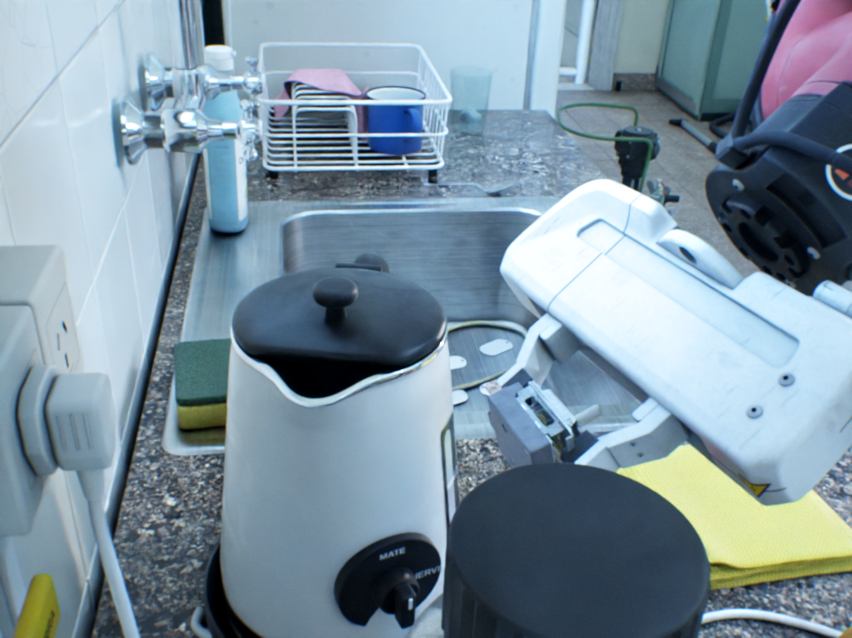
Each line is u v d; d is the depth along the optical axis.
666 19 4.974
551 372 1.156
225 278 0.987
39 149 0.527
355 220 1.176
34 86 0.521
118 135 0.768
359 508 0.473
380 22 1.536
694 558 0.219
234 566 0.524
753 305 0.375
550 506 0.234
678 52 4.858
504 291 1.255
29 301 0.368
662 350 0.384
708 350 0.372
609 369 0.431
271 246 1.064
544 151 1.422
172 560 0.620
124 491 0.733
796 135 0.356
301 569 0.489
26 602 0.252
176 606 0.584
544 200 1.230
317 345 0.457
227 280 0.983
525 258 0.466
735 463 0.338
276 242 1.075
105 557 0.396
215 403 0.738
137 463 0.709
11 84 0.478
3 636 0.406
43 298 0.381
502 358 1.194
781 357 0.355
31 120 0.513
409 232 1.196
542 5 1.565
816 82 0.407
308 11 1.509
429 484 0.496
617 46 5.048
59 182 0.569
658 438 0.375
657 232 0.427
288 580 0.496
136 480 0.691
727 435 0.343
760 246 0.430
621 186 0.450
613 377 0.427
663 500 0.238
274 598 0.506
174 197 1.109
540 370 0.442
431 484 0.497
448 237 1.207
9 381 0.333
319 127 1.479
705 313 0.388
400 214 1.182
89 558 0.607
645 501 0.237
